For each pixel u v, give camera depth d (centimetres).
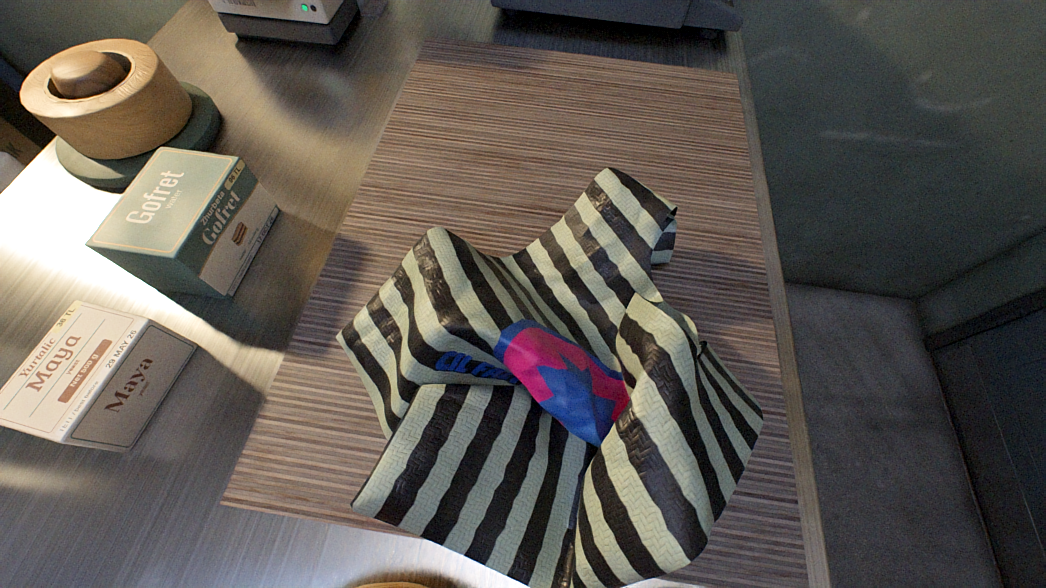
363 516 26.8
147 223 29.3
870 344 132.8
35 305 33.1
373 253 36.2
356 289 34.5
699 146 43.8
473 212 38.7
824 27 72.4
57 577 24.8
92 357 26.2
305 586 25.1
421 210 38.6
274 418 29.5
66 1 88.6
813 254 127.6
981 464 111.3
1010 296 111.1
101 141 36.3
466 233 37.5
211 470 27.9
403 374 25.8
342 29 49.6
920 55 74.0
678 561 17.7
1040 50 70.2
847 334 134.2
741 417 24.6
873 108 84.0
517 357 24.3
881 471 114.8
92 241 28.5
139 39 94.6
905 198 103.1
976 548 106.5
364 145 42.5
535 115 45.2
